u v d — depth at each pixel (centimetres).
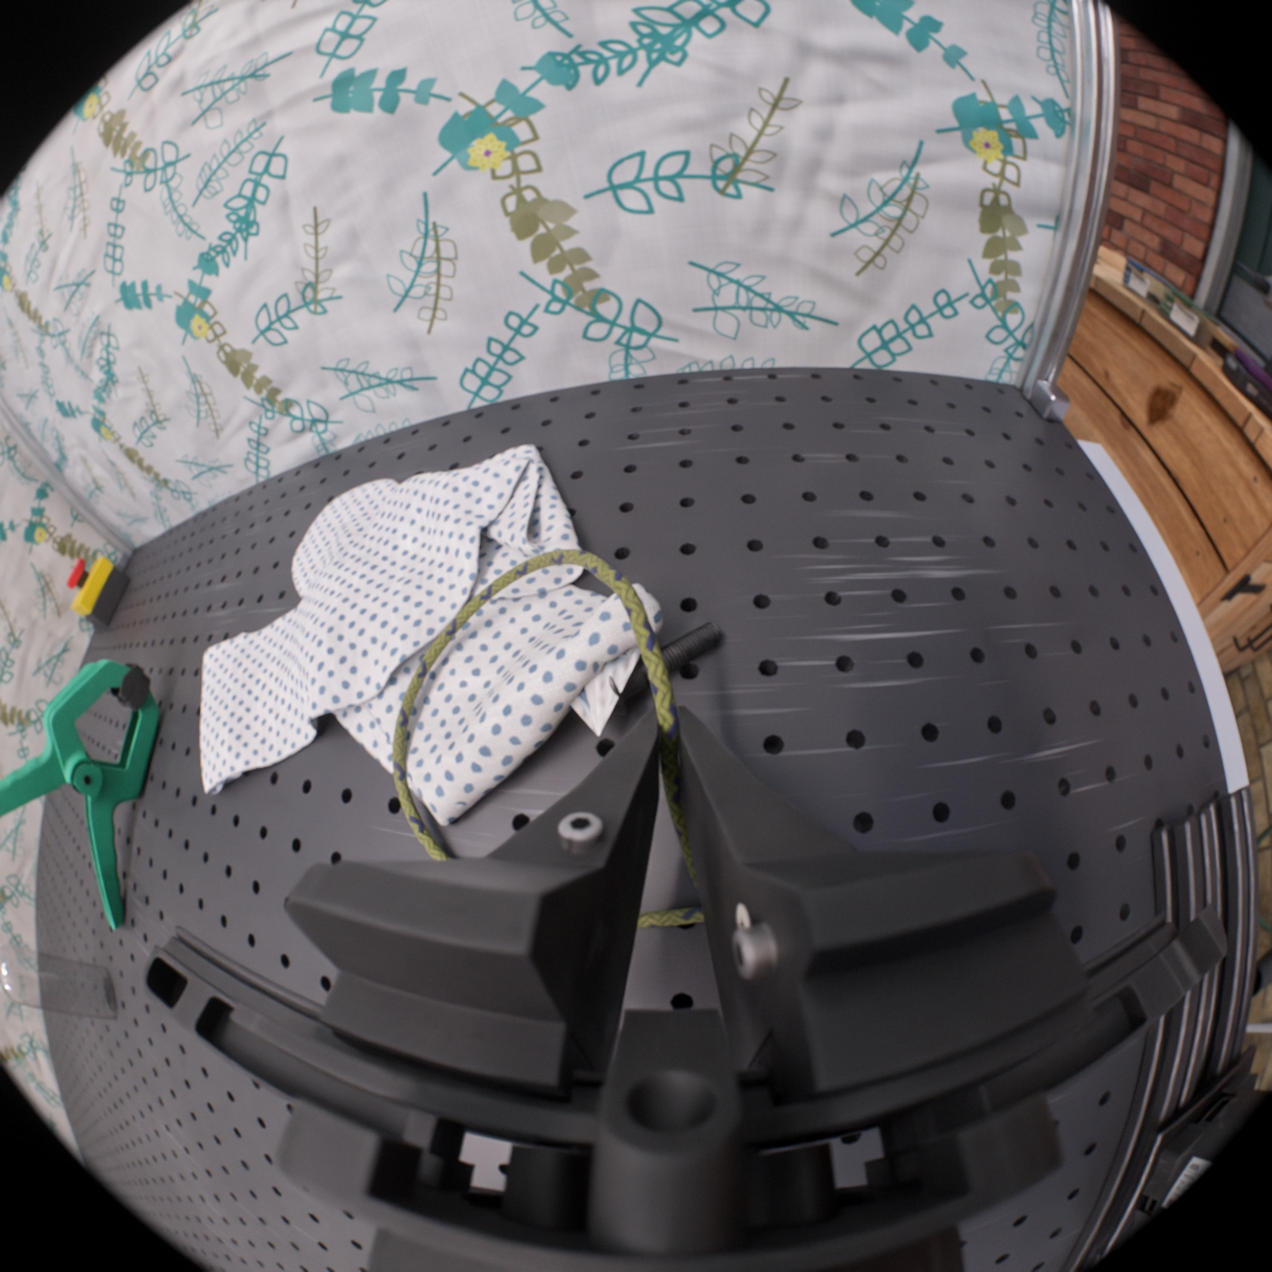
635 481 19.5
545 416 23.7
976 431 18.4
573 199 15.0
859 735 12.9
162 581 27.3
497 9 5.2
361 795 14.1
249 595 21.6
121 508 29.1
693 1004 9.6
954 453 17.8
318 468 27.4
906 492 16.9
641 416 22.1
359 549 19.1
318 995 10.1
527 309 20.4
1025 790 10.5
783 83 8.9
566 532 16.9
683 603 16.2
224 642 18.2
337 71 5.7
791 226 15.6
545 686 12.3
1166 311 27.0
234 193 9.4
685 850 10.4
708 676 14.4
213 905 12.0
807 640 14.4
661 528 17.8
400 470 24.0
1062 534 14.6
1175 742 9.1
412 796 13.8
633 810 7.1
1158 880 7.0
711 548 16.9
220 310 15.7
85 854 13.6
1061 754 10.6
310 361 21.2
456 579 16.9
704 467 19.3
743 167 13.2
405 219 14.7
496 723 12.5
